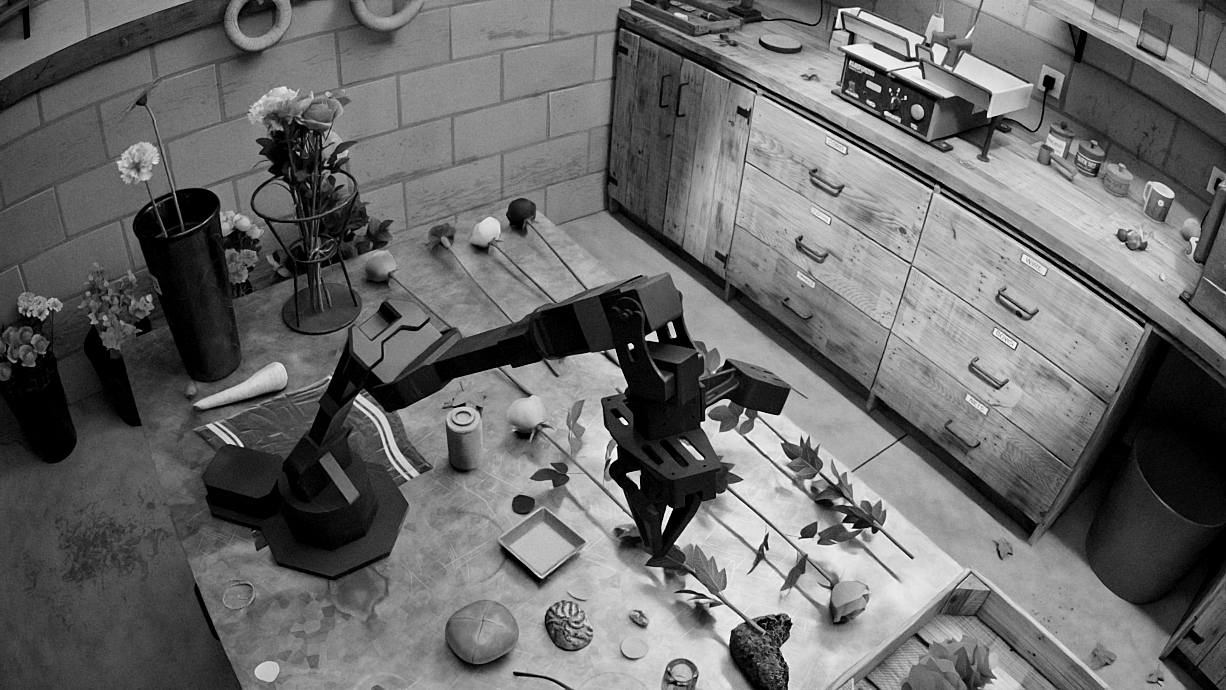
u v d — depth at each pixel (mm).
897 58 2264
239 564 1028
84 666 1693
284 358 1353
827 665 980
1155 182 2013
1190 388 2173
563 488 1184
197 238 1123
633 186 3283
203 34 2096
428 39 2591
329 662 933
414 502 1143
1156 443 2180
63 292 2206
